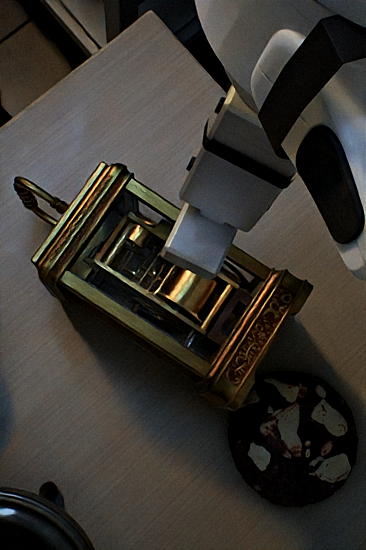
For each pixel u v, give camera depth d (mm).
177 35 1141
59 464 519
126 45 568
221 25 222
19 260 535
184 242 326
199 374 448
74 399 526
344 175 206
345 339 556
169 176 557
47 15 1334
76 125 554
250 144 272
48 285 464
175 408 534
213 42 230
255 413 523
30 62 1318
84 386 528
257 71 217
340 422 528
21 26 1328
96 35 1109
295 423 521
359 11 187
